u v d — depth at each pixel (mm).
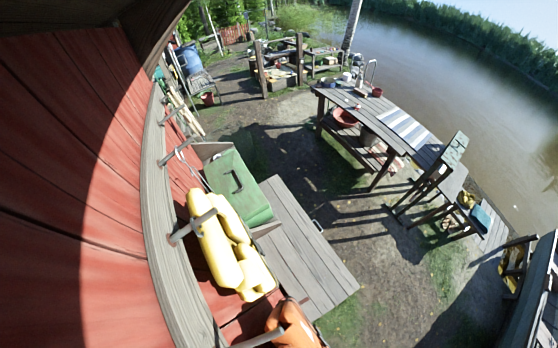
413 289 1270
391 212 1797
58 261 54
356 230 1750
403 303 1211
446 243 1464
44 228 53
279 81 3257
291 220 1409
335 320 1238
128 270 128
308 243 1291
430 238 1547
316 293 1064
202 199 311
